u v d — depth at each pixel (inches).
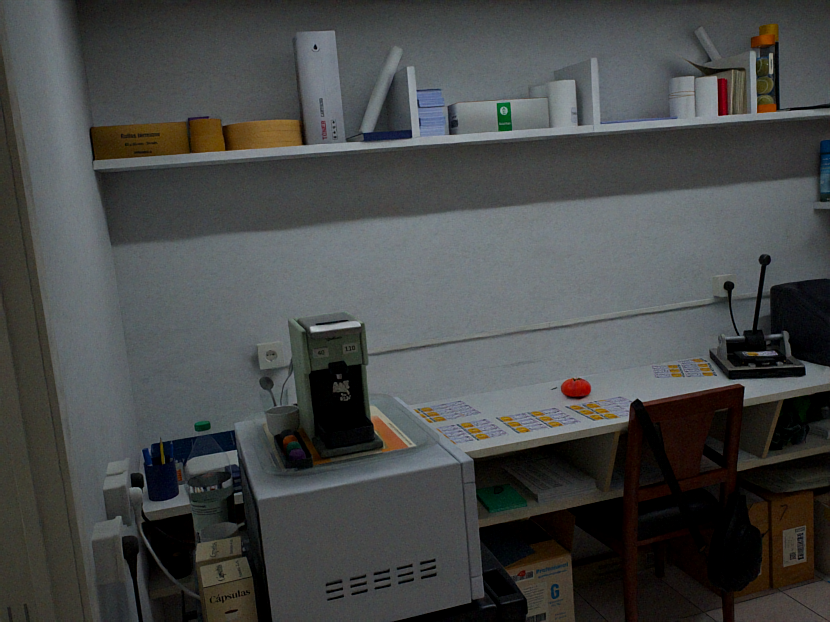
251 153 92.40
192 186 100.97
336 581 52.68
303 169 104.77
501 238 114.11
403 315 111.22
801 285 124.45
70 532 43.26
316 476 53.60
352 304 108.90
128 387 96.63
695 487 101.79
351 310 108.96
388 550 53.31
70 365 51.41
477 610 55.43
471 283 113.60
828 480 119.03
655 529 103.05
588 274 118.88
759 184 125.76
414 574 54.07
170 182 100.15
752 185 125.40
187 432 104.51
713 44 120.33
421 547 53.99
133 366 101.53
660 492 100.09
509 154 112.91
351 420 58.62
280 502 50.73
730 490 103.62
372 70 105.83
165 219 100.51
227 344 104.64
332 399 59.30
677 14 117.95
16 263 40.69
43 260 43.48
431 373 113.49
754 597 115.15
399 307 110.91
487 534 113.39
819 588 116.01
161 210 100.24
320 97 94.58
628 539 99.90
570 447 109.77
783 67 124.43
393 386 112.06
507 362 116.75
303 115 96.23
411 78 96.85
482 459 117.26
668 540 128.59
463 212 111.96
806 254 130.05
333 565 52.30
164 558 91.49
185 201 100.95
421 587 54.34
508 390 116.26
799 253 129.62
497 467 114.25
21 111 45.50
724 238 125.08
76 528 43.31
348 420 59.59
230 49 100.31
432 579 54.51
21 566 42.53
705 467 107.18
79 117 79.85
